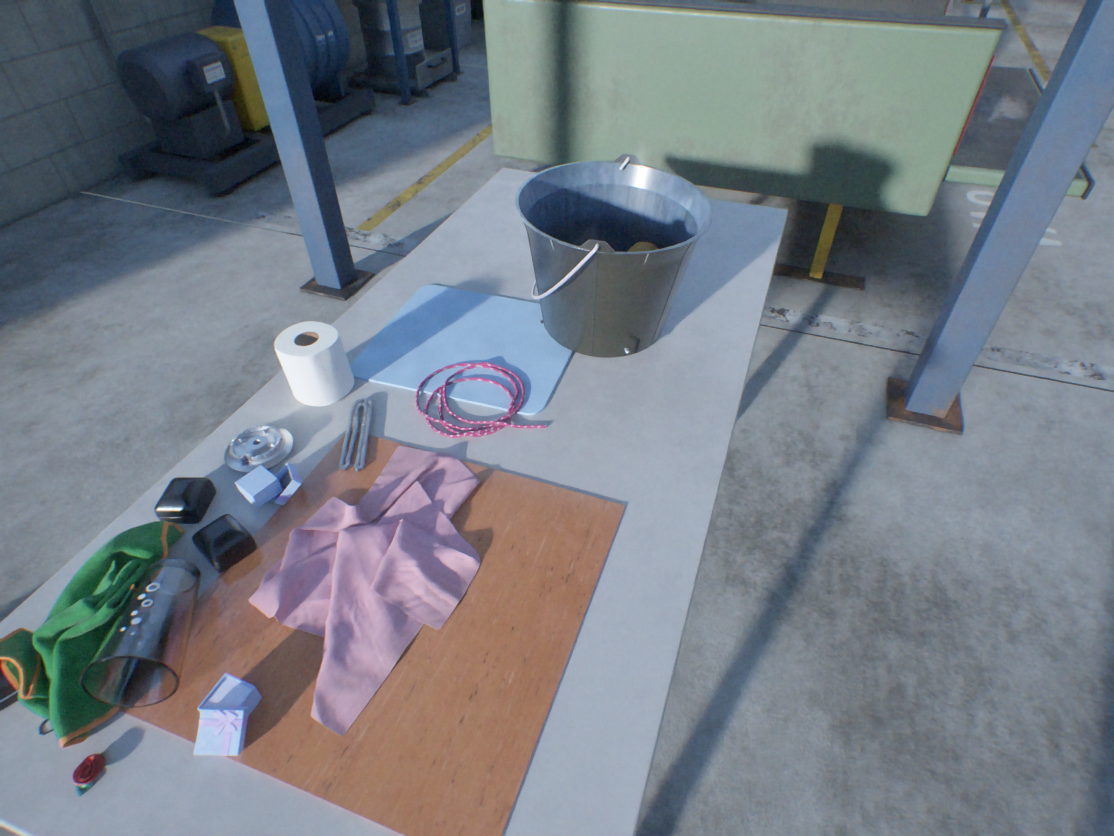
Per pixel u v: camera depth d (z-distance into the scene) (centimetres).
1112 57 145.7
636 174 119.1
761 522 184.7
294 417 104.6
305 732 68.5
